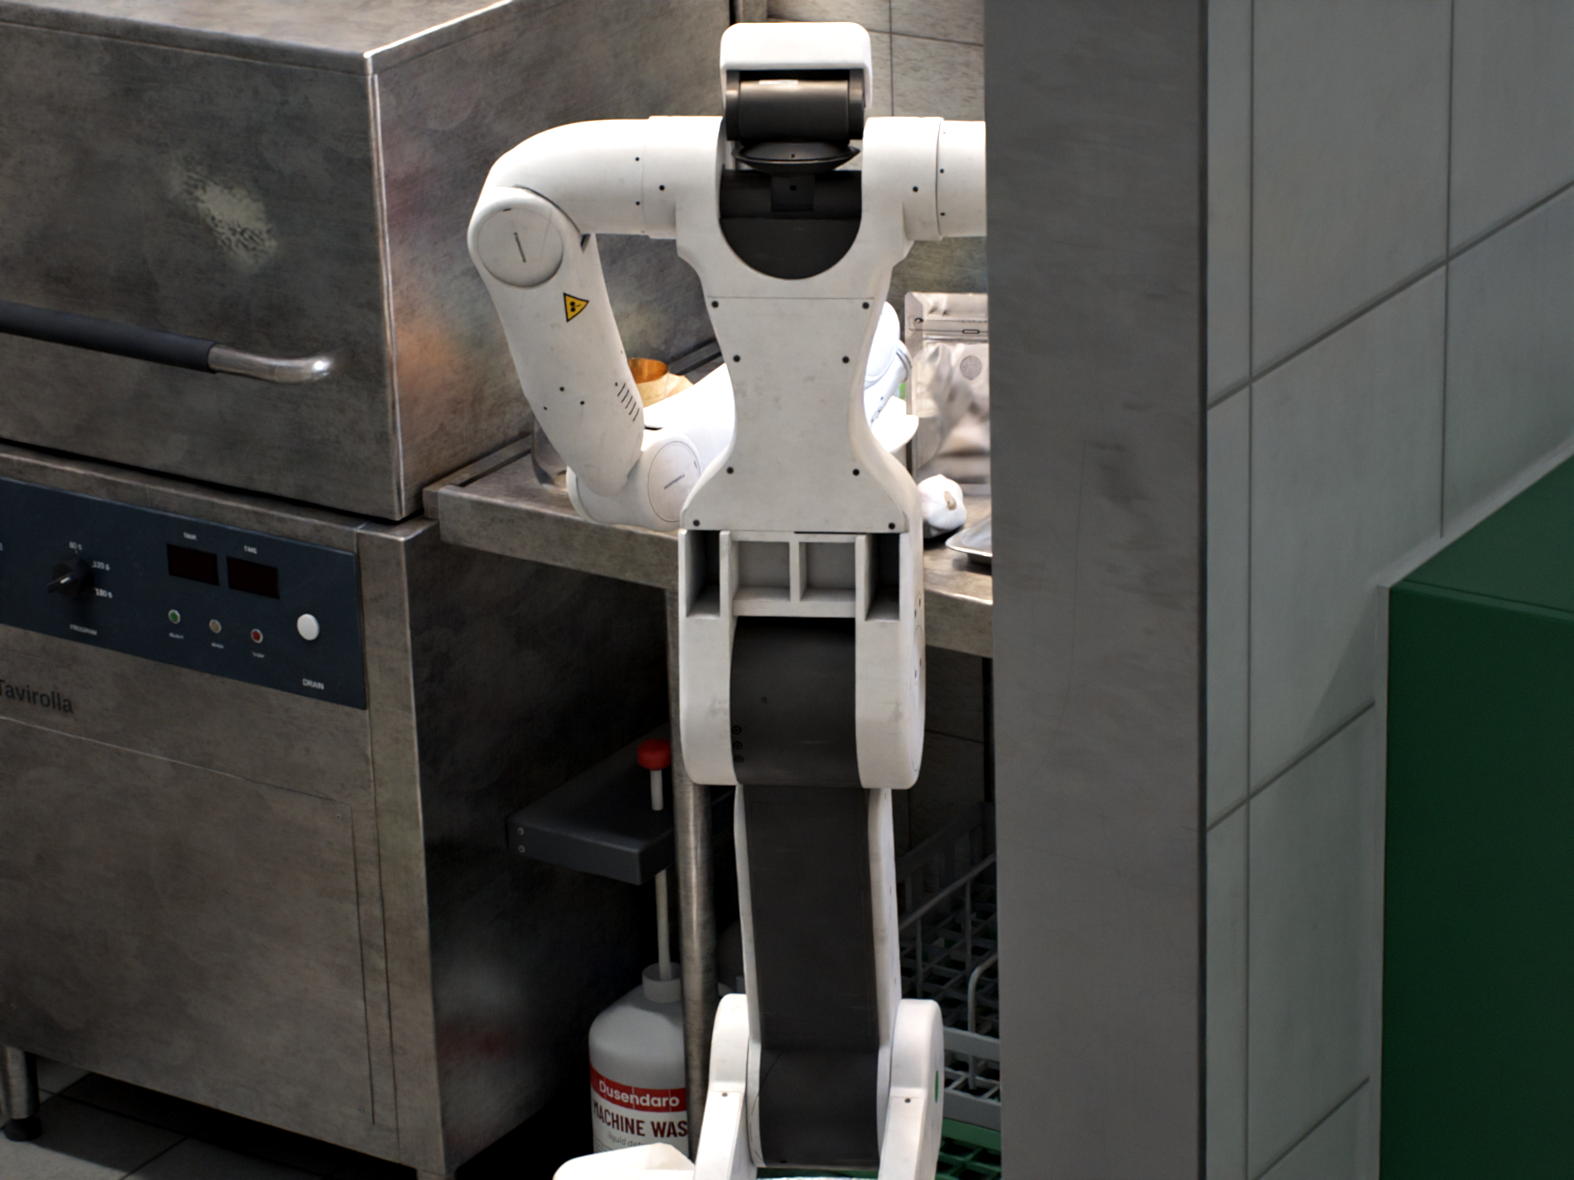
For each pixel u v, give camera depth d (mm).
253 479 4770
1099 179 2020
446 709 4763
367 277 4596
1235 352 2057
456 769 4797
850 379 3943
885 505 3967
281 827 4871
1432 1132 2311
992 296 2070
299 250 4634
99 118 4726
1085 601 2096
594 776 4980
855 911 4138
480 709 4814
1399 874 2272
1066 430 2072
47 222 4814
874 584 4045
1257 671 2132
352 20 4631
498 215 3951
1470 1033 2279
